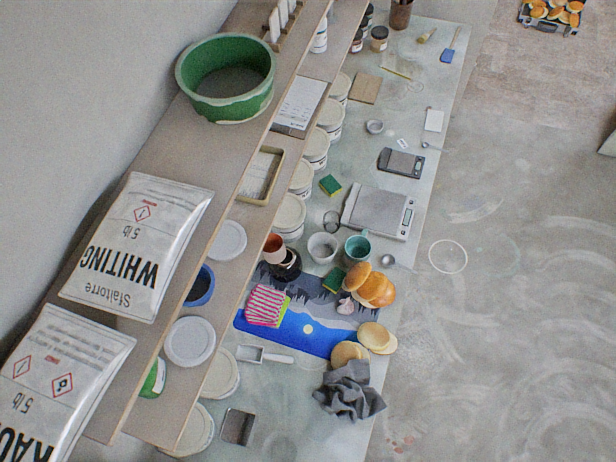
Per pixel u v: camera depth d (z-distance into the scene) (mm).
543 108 3036
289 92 1253
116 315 660
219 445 1277
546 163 2812
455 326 2326
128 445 1111
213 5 921
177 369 894
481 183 2756
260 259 1561
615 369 2190
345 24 1395
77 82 625
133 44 717
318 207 1657
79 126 653
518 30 3435
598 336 2272
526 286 2418
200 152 805
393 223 1577
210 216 738
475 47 2518
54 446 527
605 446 2027
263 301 1457
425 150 1768
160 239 651
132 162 800
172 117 850
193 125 838
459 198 2709
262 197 1080
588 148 2857
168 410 856
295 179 1555
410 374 2217
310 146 1624
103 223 674
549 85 3139
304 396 1333
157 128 838
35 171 598
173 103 868
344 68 2013
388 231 1562
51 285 688
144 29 732
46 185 623
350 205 1626
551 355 2235
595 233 2559
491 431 2077
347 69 2009
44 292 677
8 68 517
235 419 1309
